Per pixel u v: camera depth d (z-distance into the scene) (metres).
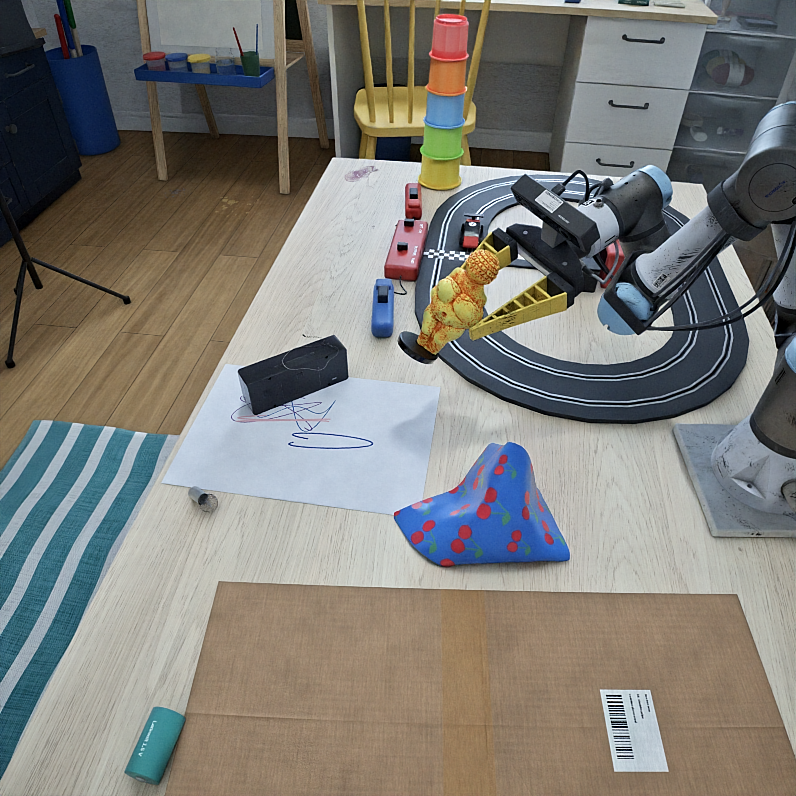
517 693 0.601
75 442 1.566
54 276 2.143
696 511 0.763
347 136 2.576
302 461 0.820
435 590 0.682
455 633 0.646
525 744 0.566
